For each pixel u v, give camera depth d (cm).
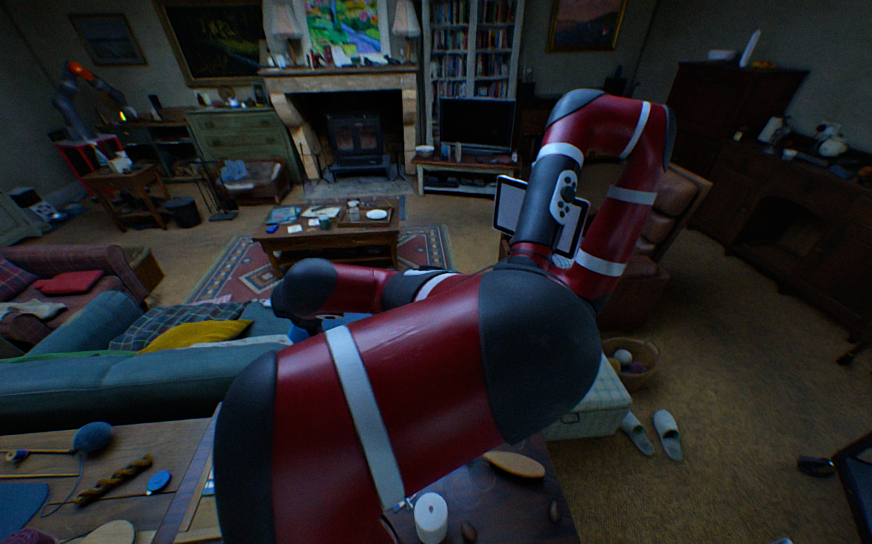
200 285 279.8
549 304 18.7
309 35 361.6
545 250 56.8
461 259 305.1
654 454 165.0
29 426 115.8
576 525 142.3
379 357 16.1
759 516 143.7
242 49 410.2
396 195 423.1
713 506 147.0
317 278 51.1
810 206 233.8
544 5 410.8
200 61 414.0
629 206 66.5
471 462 84.1
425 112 445.3
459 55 409.9
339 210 288.2
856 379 197.2
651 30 432.2
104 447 96.7
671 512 145.4
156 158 478.0
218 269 298.0
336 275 52.9
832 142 234.0
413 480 15.7
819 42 260.0
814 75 264.5
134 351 153.6
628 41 442.3
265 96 424.3
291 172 442.3
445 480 80.8
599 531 140.4
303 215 280.4
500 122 380.2
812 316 239.4
